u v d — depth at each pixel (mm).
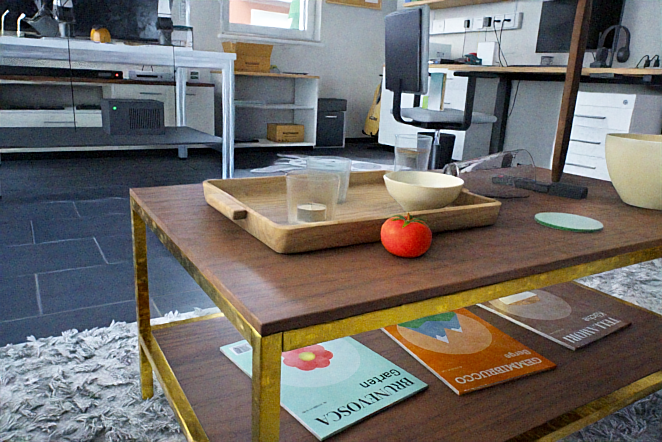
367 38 4824
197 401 737
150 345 880
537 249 649
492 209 732
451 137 3268
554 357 909
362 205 802
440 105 2720
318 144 4557
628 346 962
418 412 738
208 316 995
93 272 1568
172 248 649
